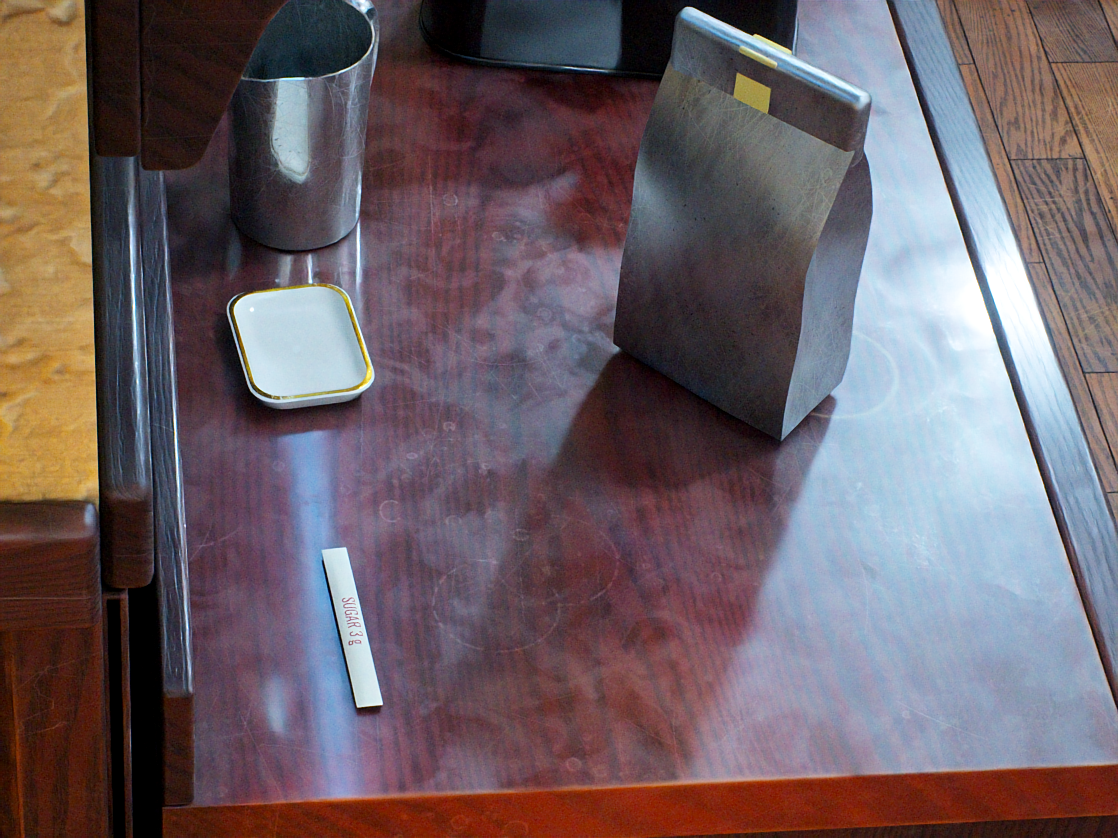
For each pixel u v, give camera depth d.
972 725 1.427
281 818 1.372
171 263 1.607
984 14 3.290
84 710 1.272
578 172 1.684
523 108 1.719
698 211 1.492
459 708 1.411
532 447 1.532
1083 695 1.445
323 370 1.552
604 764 1.394
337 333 1.571
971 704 1.436
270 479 1.503
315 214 1.605
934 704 1.434
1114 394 2.889
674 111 1.488
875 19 1.801
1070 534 1.518
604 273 1.627
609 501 1.510
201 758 1.379
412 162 1.679
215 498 1.491
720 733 1.412
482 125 1.706
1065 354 2.923
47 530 1.192
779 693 1.432
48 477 1.198
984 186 1.701
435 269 1.619
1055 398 1.585
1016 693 1.443
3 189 1.103
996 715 1.432
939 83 1.762
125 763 1.311
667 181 1.498
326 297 1.586
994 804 1.426
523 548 1.484
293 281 1.604
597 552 1.486
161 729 1.326
